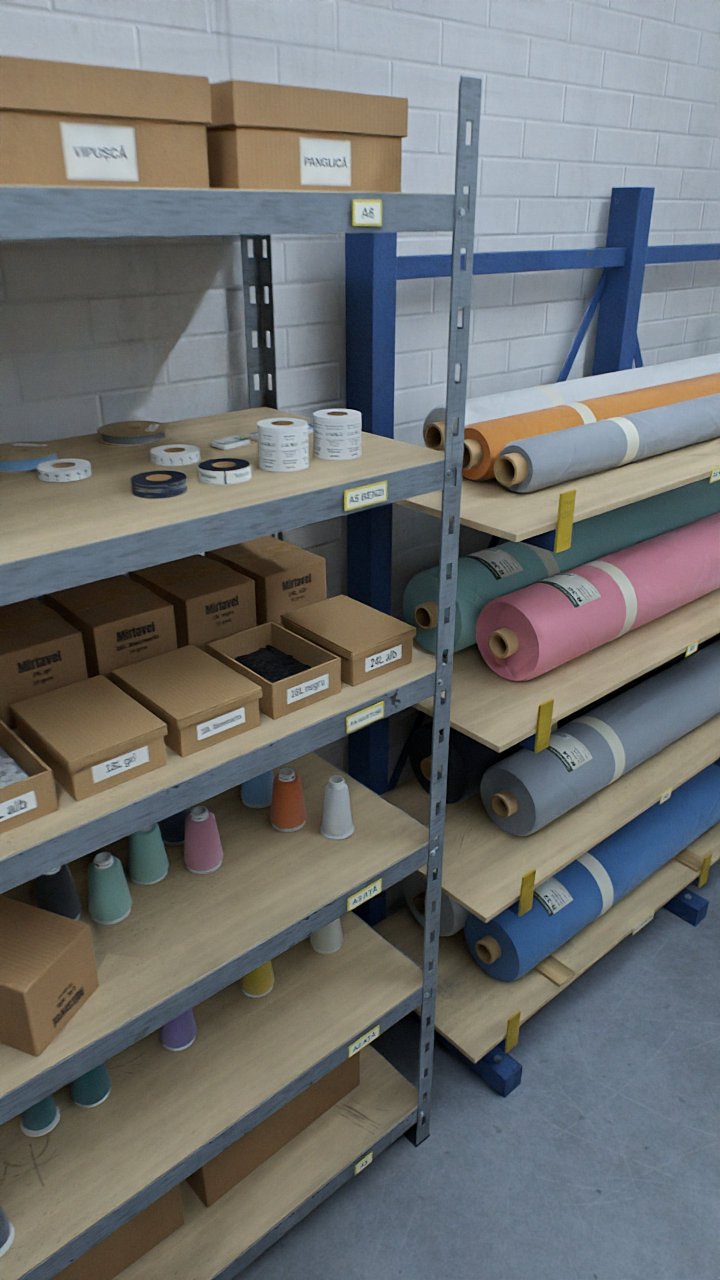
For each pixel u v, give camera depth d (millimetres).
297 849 1598
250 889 1503
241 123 1012
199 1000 1341
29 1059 1202
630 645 1985
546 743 1699
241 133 1021
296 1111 1821
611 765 2084
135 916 1445
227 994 1745
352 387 1770
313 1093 1844
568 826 2045
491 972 2140
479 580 1888
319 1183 1763
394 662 1461
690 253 2323
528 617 1741
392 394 1768
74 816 1111
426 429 1794
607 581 1894
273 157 1057
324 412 1323
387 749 2121
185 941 1396
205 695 1257
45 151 891
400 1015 1741
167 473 1173
